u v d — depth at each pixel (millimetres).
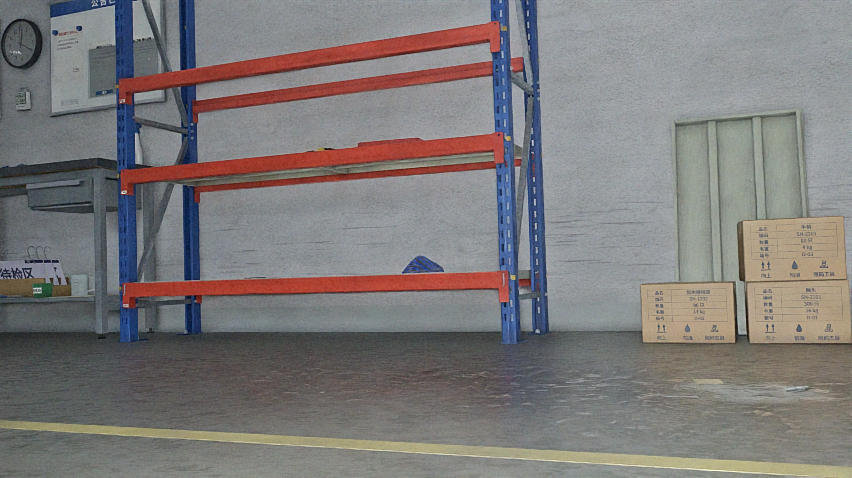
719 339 2634
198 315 3961
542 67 3421
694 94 3185
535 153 3354
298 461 1125
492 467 1056
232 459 1151
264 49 3955
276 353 2764
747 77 3112
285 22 3913
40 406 1715
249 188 3883
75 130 4407
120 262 3545
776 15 3078
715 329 2640
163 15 4180
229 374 2191
